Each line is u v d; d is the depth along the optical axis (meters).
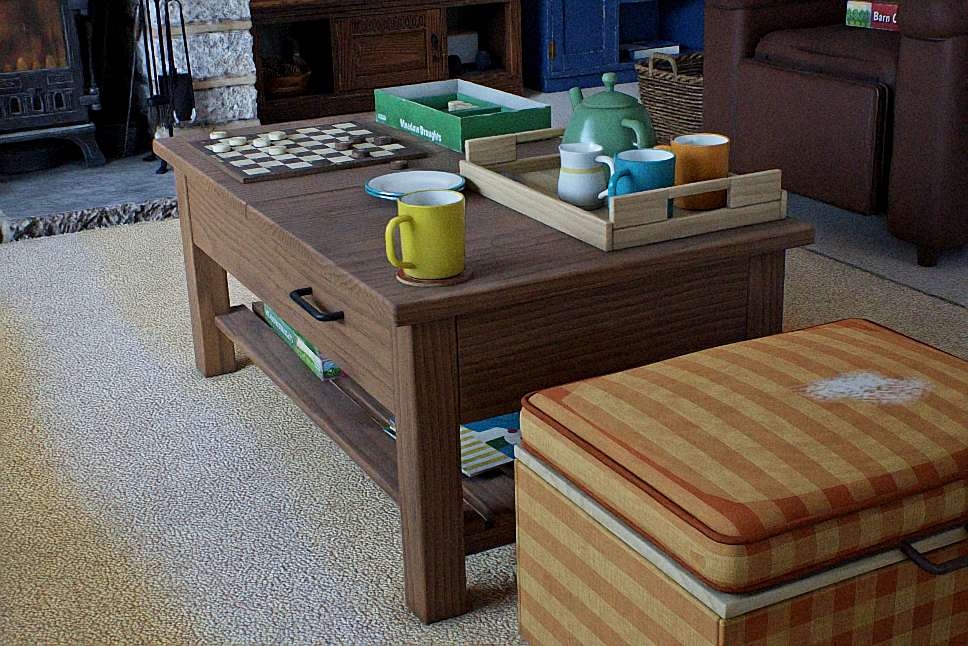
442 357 1.644
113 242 3.476
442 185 2.049
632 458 1.294
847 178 3.174
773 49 3.416
